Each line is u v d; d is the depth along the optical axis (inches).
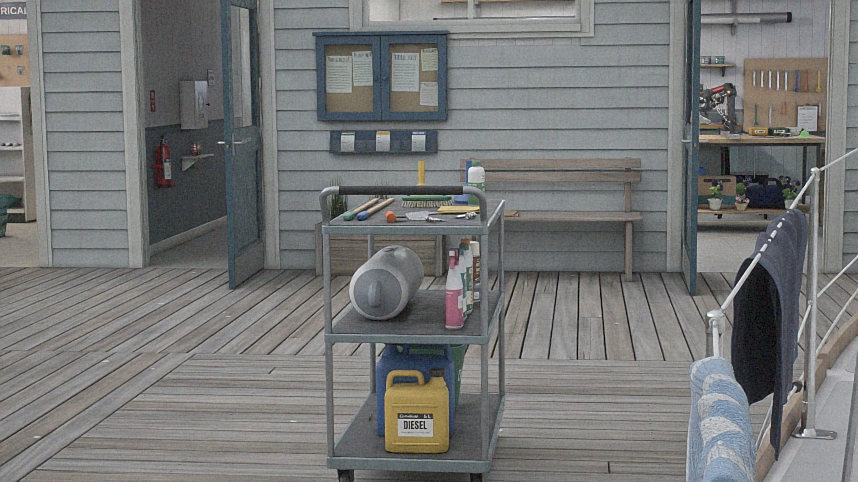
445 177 374.71
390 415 169.94
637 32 362.93
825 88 553.16
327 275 166.23
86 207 388.67
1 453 195.93
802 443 112.73
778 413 74.19
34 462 190.96
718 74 558.58
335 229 165.16
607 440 199.43
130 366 254.73
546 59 366.79
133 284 357.20
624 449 194.54
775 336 80.83
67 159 387.74
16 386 238.82
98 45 381.98
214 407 221.95
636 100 365.21
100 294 341.00
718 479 34.44
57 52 384.14
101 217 388.78
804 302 318.31
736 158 541.76
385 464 168.34
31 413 219.20
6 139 523.98
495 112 370.68
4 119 511.36
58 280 365.74
